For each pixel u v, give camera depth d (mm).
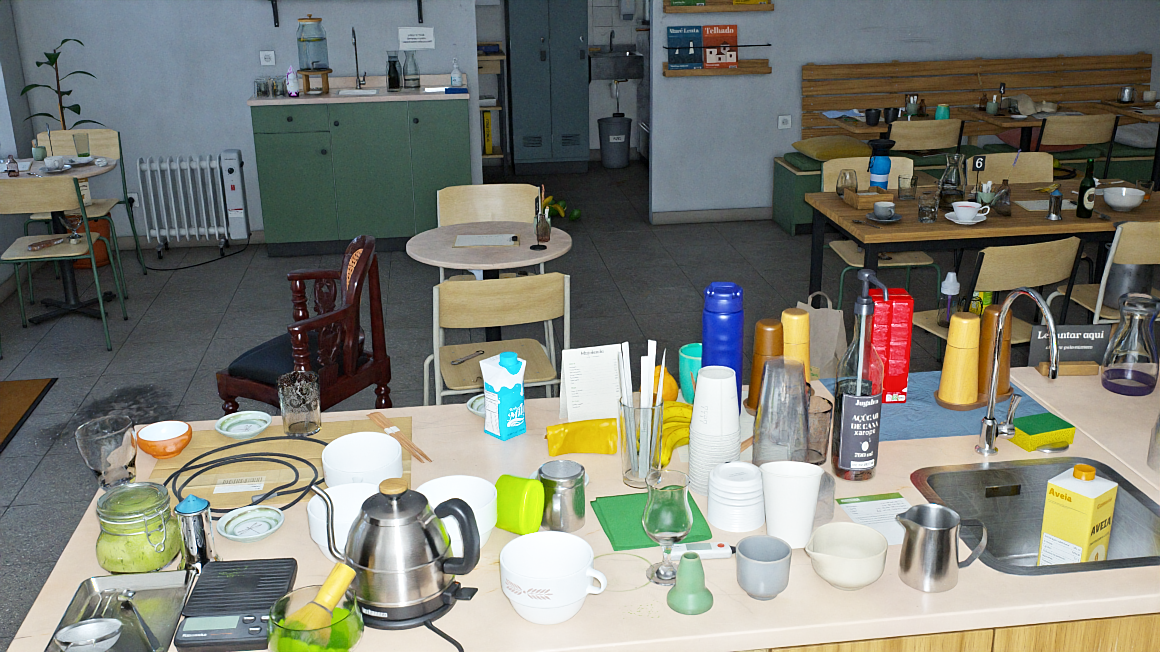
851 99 7223
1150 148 7174
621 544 1648
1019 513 1905
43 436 4436
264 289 6181
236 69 6735
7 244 6187
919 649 1509
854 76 7198
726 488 1680
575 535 1693
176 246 7007
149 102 6730
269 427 2062
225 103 6788
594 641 1444
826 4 7073
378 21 6754
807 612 1498
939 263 6461
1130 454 1921
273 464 1921
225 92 6768
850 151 6876
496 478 1870
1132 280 4208
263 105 6406
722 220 7419
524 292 3542
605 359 2032
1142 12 7359
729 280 6215
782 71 7171
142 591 1566
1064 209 4509
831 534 1594
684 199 7354
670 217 7366
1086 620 1532
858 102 7232
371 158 6604
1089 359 2260
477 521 1604
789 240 6967
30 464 4207
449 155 6658
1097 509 1722
